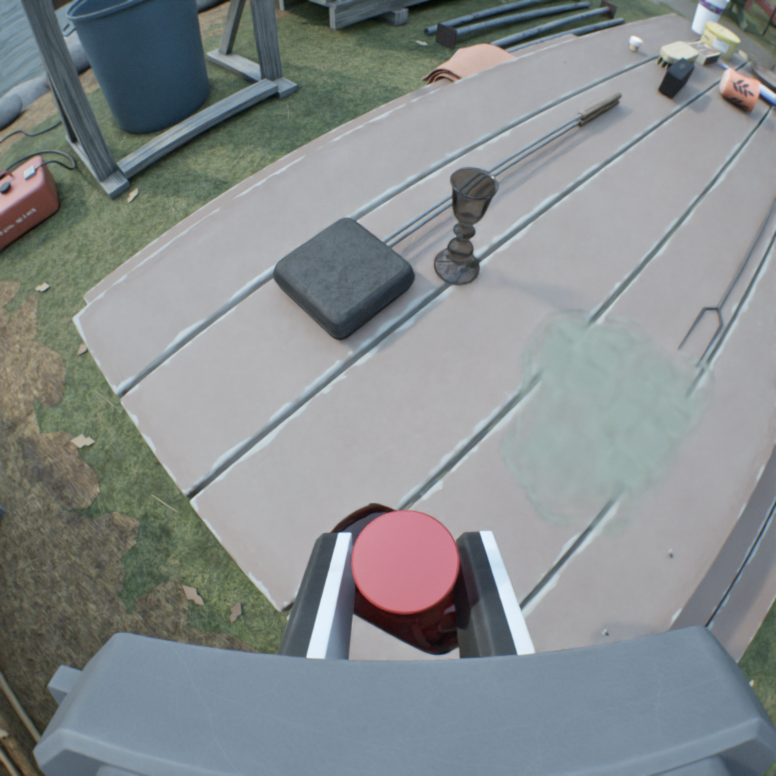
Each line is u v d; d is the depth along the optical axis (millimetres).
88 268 1476
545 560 445
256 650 1044
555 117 716
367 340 534
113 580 1087
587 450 489
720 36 886
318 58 1996
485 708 53
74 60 2046
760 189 695
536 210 621
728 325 591
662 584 432
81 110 1304
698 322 560
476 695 55
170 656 60
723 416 508
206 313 543
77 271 1471
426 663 62
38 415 1259
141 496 1183
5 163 1766
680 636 60
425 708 54
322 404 503
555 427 499
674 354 539
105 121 1835
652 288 577
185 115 1782
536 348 535
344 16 1941
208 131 1758
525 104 725
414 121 689
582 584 435
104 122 1832
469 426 497
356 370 519
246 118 1788
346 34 2111
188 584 1101
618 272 583
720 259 609
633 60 849
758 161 735
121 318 540
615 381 522
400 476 476
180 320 539
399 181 632
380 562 91
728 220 646
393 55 2013
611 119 729
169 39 1417
